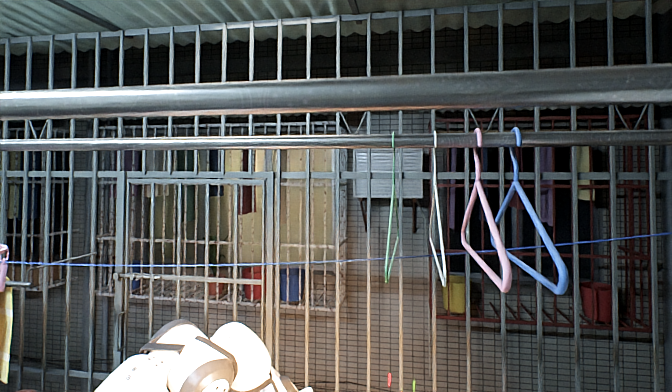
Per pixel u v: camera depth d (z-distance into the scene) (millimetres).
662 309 3105
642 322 2856
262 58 3704
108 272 3765
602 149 3221
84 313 3872
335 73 3644
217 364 760
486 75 253
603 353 3168
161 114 299
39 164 3945
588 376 3182
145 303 3911
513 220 3432
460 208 3527
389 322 3479
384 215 3519
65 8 1387
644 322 3124
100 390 696
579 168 3056
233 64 3754
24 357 4023
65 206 4228
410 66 3523
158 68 3896
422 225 3457
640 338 3125
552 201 2891
